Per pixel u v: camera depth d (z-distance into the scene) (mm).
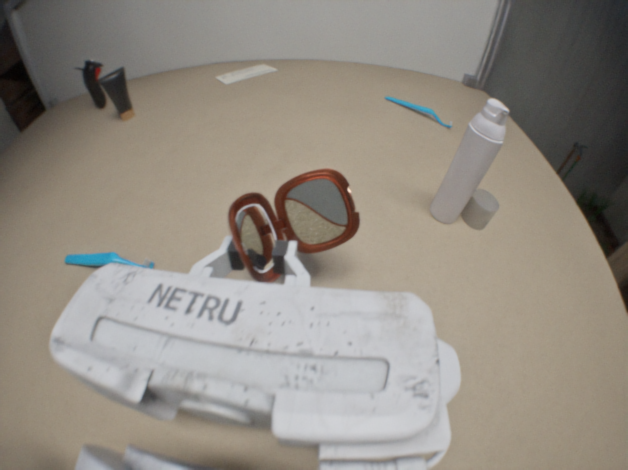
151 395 87
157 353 92
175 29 577
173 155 373
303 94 506
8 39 405
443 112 494
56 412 140
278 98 492
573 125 1091
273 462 151
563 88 929
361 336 105
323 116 443
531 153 432
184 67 696
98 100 516
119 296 109
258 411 76
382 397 83
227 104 480
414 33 575
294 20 581
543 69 895
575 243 283
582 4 472
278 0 528
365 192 323
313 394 84
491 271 256
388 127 428
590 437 120
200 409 78
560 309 221
